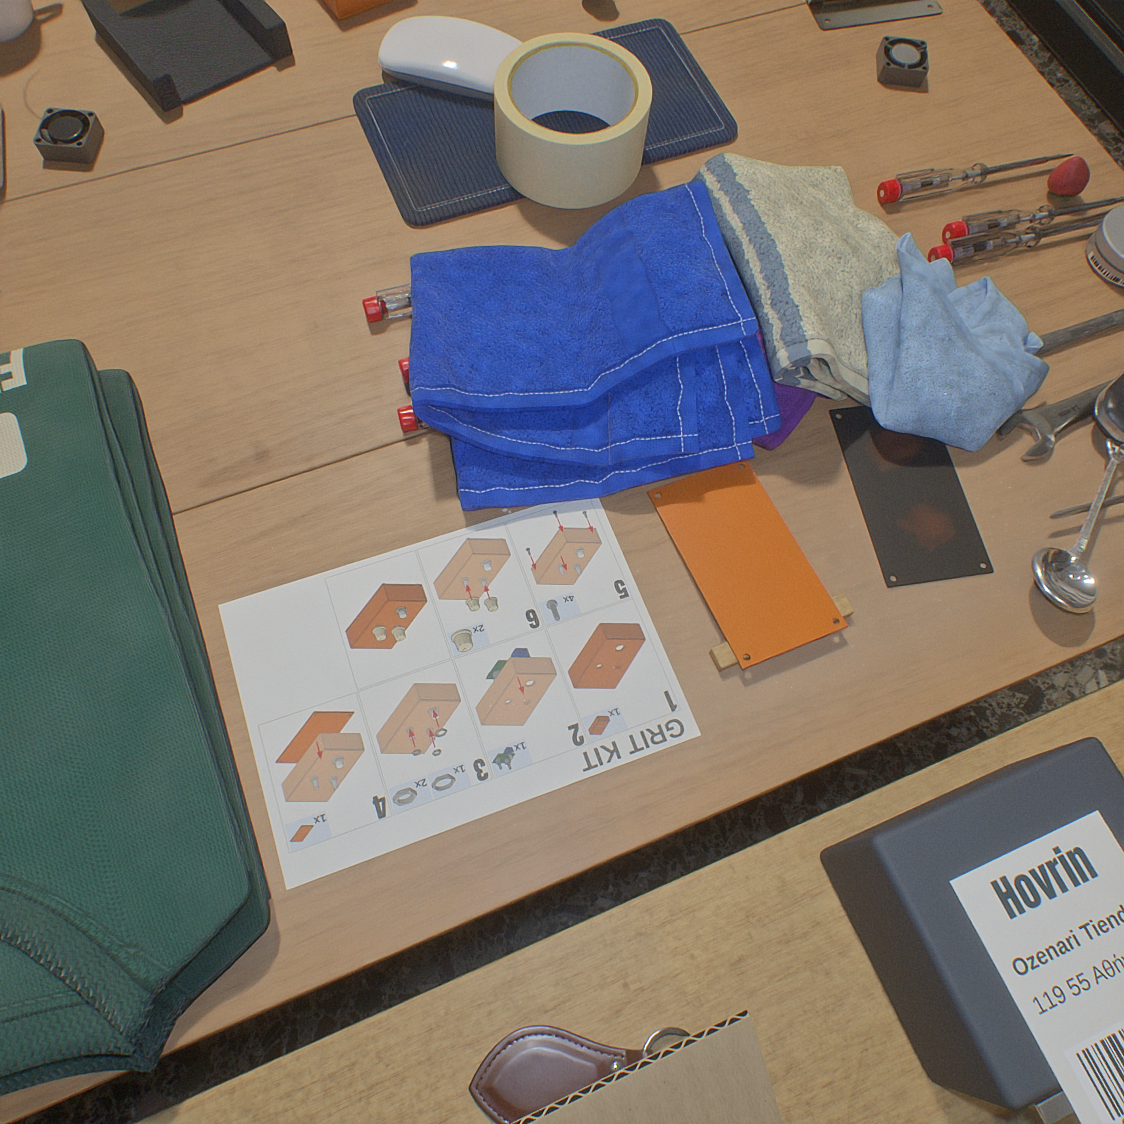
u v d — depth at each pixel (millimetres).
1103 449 515
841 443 506
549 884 408
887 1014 411
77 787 383
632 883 1147
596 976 412
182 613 432
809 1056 403
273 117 588
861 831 439
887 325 483
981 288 533
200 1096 386
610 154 530
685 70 617
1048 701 1270
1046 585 452
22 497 434
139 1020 358
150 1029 373
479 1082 388
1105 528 495
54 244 538
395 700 437
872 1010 411
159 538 446
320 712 433
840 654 458
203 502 476
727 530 477
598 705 441
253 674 439
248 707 433
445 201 560
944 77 633
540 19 637
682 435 466
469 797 421
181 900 367
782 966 417
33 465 440
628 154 541
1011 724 1254
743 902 427
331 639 448
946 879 364
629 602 463
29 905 366
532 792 423
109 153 569
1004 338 498
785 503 491
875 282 514
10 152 565
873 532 485
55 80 592
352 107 594
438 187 565
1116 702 476
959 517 491
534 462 483
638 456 468
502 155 555
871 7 657
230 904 365
